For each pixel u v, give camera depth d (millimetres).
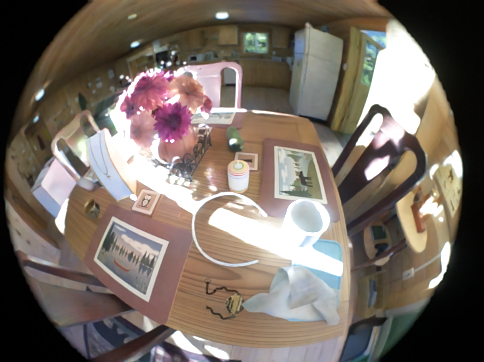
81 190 397
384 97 544
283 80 3392
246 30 2662
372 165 369
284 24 2087
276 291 201
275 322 176
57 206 786
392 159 267
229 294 223
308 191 366
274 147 492
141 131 244
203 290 227
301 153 470
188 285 233
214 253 279
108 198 372
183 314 189
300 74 1709
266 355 425
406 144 194
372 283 587
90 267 210
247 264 258
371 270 684
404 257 413
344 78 1367
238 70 675
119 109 236
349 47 924
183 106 283
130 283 213
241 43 3050
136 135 253
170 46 3153
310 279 211
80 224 296
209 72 691
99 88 3073
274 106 2663
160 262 256
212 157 473
